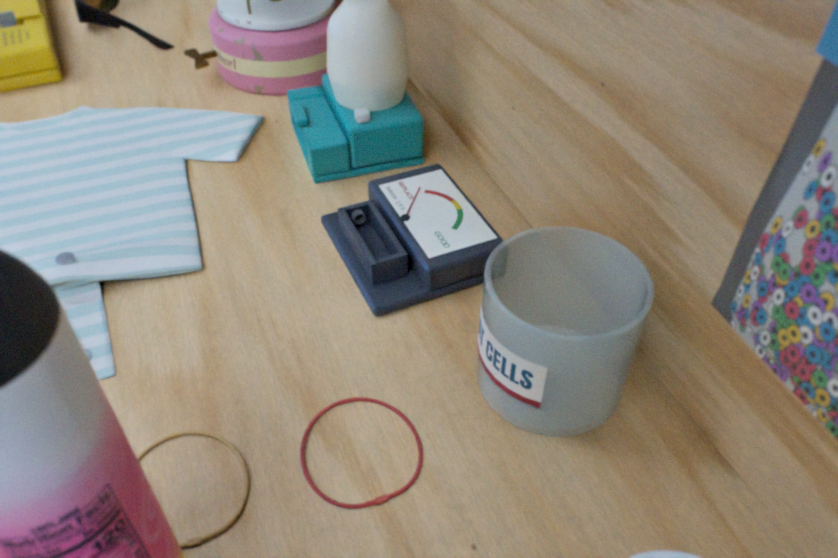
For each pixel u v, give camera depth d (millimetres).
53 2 757
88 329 418
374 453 360
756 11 267
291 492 344
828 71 209
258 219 495
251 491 344
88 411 209
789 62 260
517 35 439
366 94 508
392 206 463
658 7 316
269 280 450
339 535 328
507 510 337
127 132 566
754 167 288
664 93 327
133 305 434
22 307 181
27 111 597
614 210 390
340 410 379
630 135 359
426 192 474
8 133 563
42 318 186
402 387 390
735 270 259
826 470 295
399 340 415
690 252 339
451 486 346
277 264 461
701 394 361
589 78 379
